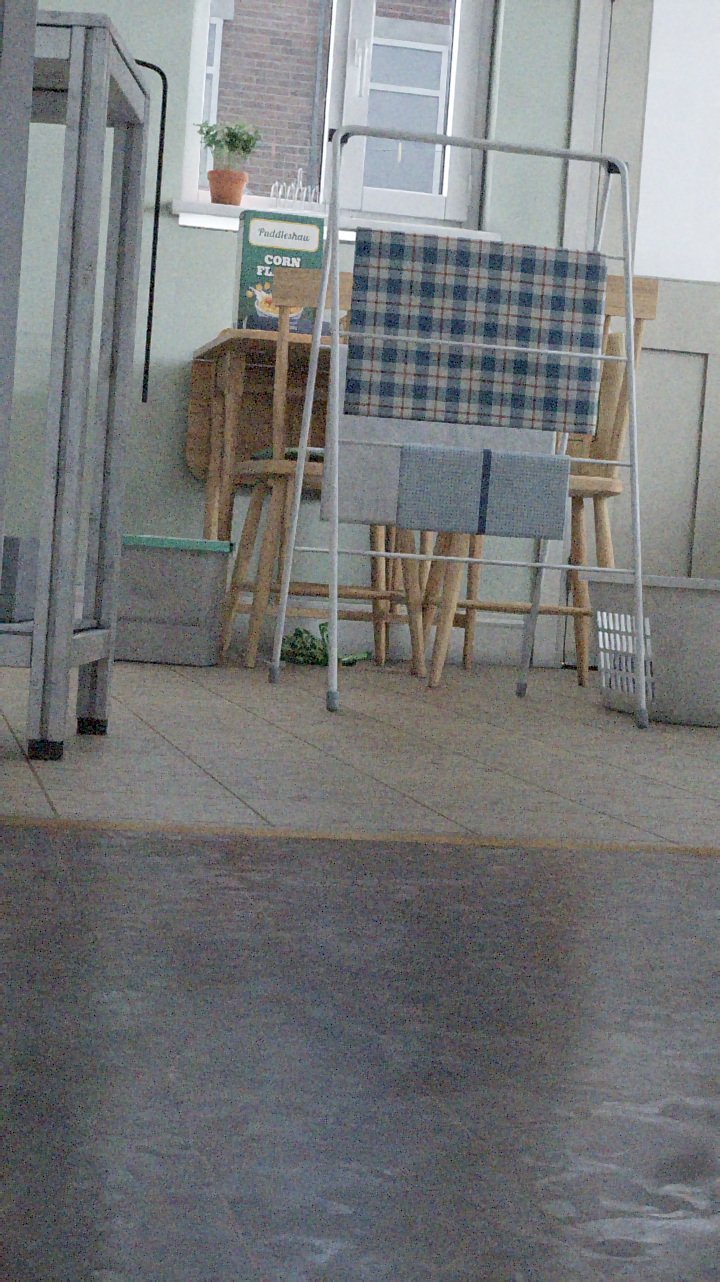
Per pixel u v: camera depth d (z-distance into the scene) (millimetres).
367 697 3910
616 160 3861
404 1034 1154
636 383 5628
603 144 5560
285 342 4565
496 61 5523
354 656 4965
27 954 1300
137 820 1960
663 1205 873
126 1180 855
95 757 2497
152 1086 1006
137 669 4268
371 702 3783
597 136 5554
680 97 5615
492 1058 1112
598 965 1397
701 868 1904
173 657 4518
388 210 5513
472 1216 840
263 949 1370
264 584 4623
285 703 3606
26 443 5293
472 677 4863
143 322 5336
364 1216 830
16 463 5291
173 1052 1076
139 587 4505
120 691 3614
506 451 3666
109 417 2765
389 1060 1091
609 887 1749
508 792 2432
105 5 5274
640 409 5635
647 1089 1068
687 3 5605
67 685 2451
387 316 3728
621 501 5638
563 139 5534
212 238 5360
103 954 1317
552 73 5518
